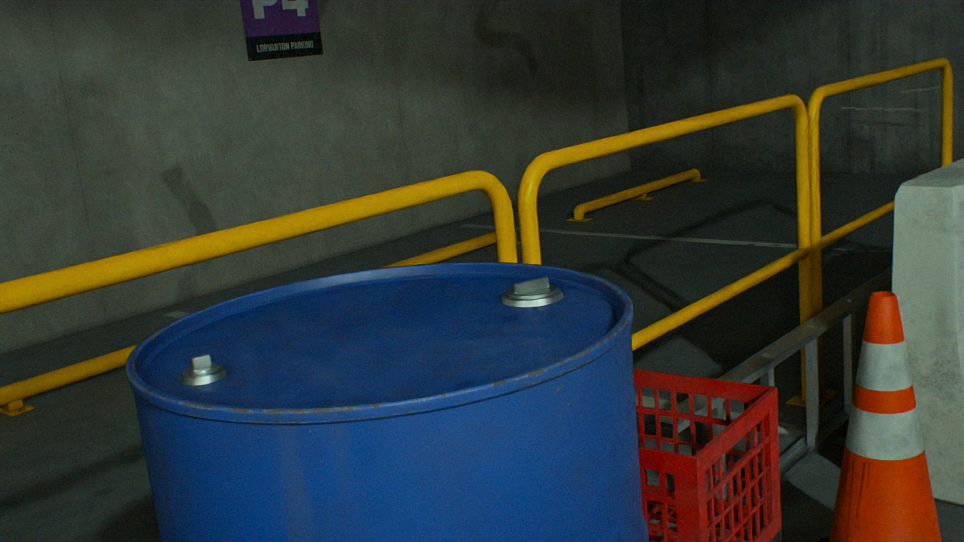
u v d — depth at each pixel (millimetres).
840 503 2264
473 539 938
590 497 1014
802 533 2601
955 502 2659
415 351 1094
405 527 920
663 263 5674
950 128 4403
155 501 1072
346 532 920
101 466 3509
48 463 3585
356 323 1231
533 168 2190
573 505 995
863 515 2201
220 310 1325
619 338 1040
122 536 2960
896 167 7851
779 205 7043
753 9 8312
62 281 1390
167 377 1087
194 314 1286
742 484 2906
